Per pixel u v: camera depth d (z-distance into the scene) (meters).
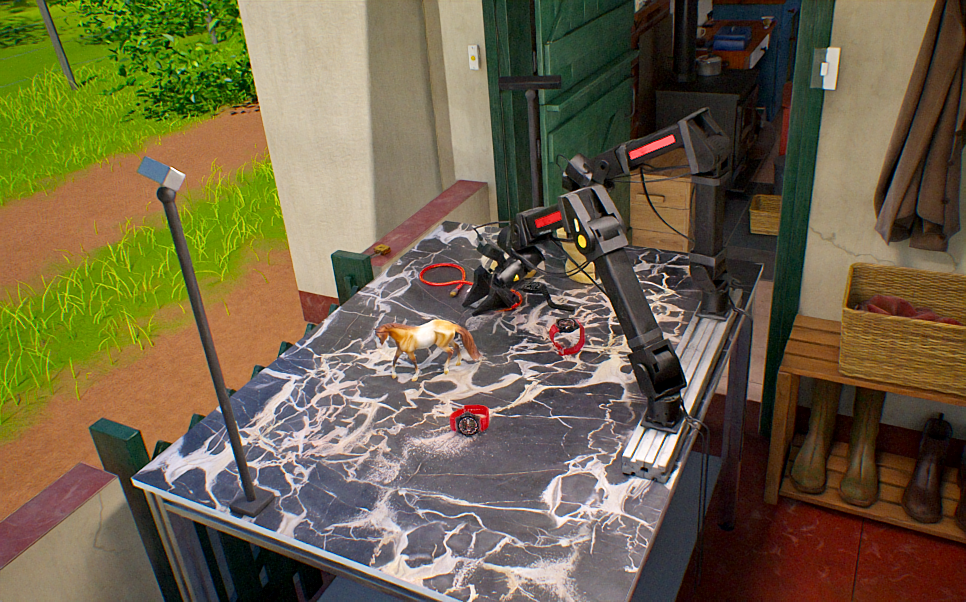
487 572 1.285
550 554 1.307
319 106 3.266
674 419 1.486
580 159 1.909
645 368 1.455
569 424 1.595
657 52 4.509
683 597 2.295
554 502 1.409
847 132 2.289
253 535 1.471
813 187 2.403
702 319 1.832
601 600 1.219
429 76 2.862
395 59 2.993
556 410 1.638
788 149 2.382
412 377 1.787
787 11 5.573
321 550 1.362
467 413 1.570
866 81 2.207
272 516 1.439
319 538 1.382
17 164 6.661
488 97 2.787
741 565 2.377
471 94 2.814
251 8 3.207
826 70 2.222
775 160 4.636
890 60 2.157
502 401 1.681
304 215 3.589
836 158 2.335
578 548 1.313
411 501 1.442
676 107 4.337
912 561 2.336
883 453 2.654
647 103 4.487
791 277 2.544
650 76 4.459
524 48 2.768
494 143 2.841
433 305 2.066
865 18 2.141
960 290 2.305
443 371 1.797
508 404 1.670
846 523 2.484
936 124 2.023
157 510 1.601
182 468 1.579
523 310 2.004
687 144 1.664
